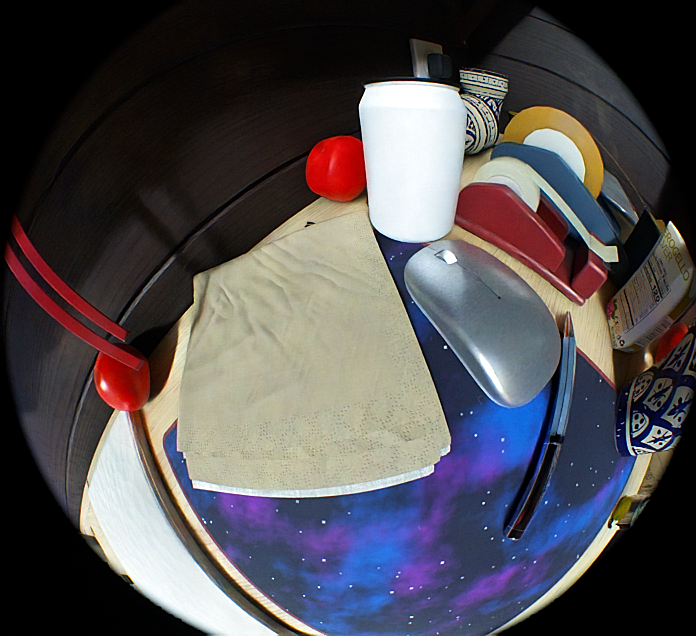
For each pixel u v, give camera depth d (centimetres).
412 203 11.6
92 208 6.0
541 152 9.4
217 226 15.6
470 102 15.2
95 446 9.9
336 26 8.3
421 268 12.1
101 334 10.2
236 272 15.7
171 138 8.4
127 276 11.0
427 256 12.6
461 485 7.3
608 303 8.8
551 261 10.4
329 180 15.9
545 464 5.6
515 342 8.2
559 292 11.1
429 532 6.2
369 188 13.0
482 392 9.4
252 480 8.4
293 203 19.9
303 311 12.8
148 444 10.6
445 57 13.5
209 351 12.8
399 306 11.9
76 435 7.0
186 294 16.5
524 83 15.5
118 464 8.1
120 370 9.2
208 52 5.1
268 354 11.8
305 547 6.5
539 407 8.0
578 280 9.1
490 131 17.0
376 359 10.6
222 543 6.4
